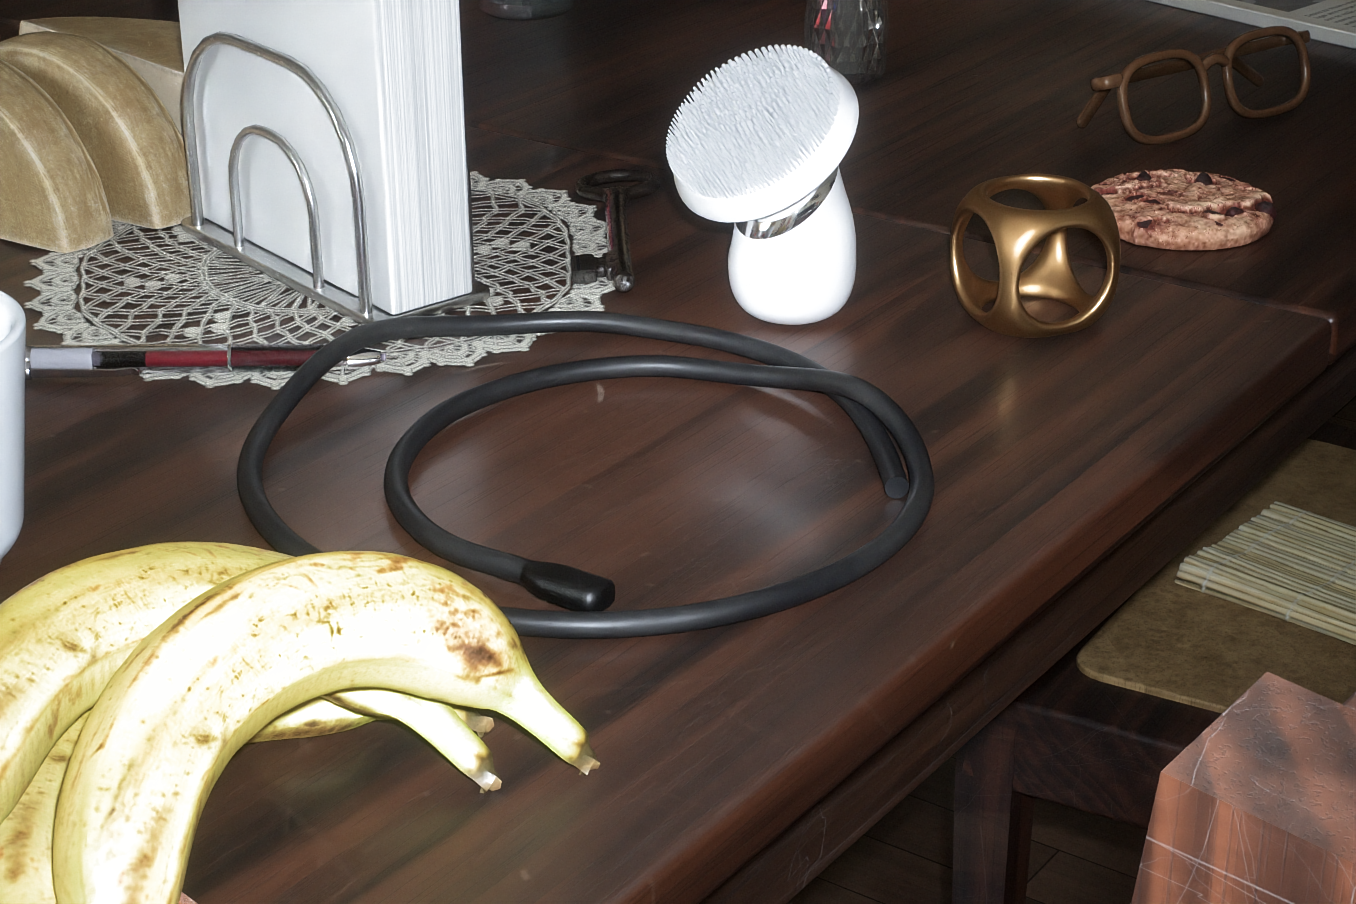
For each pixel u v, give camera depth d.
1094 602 0.929
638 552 0.745
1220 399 0.846
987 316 0.894
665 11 1.314
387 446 0.815
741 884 0.747
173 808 0.551
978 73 1.205
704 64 1.222
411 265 0.902
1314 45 1.246
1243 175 1.062
